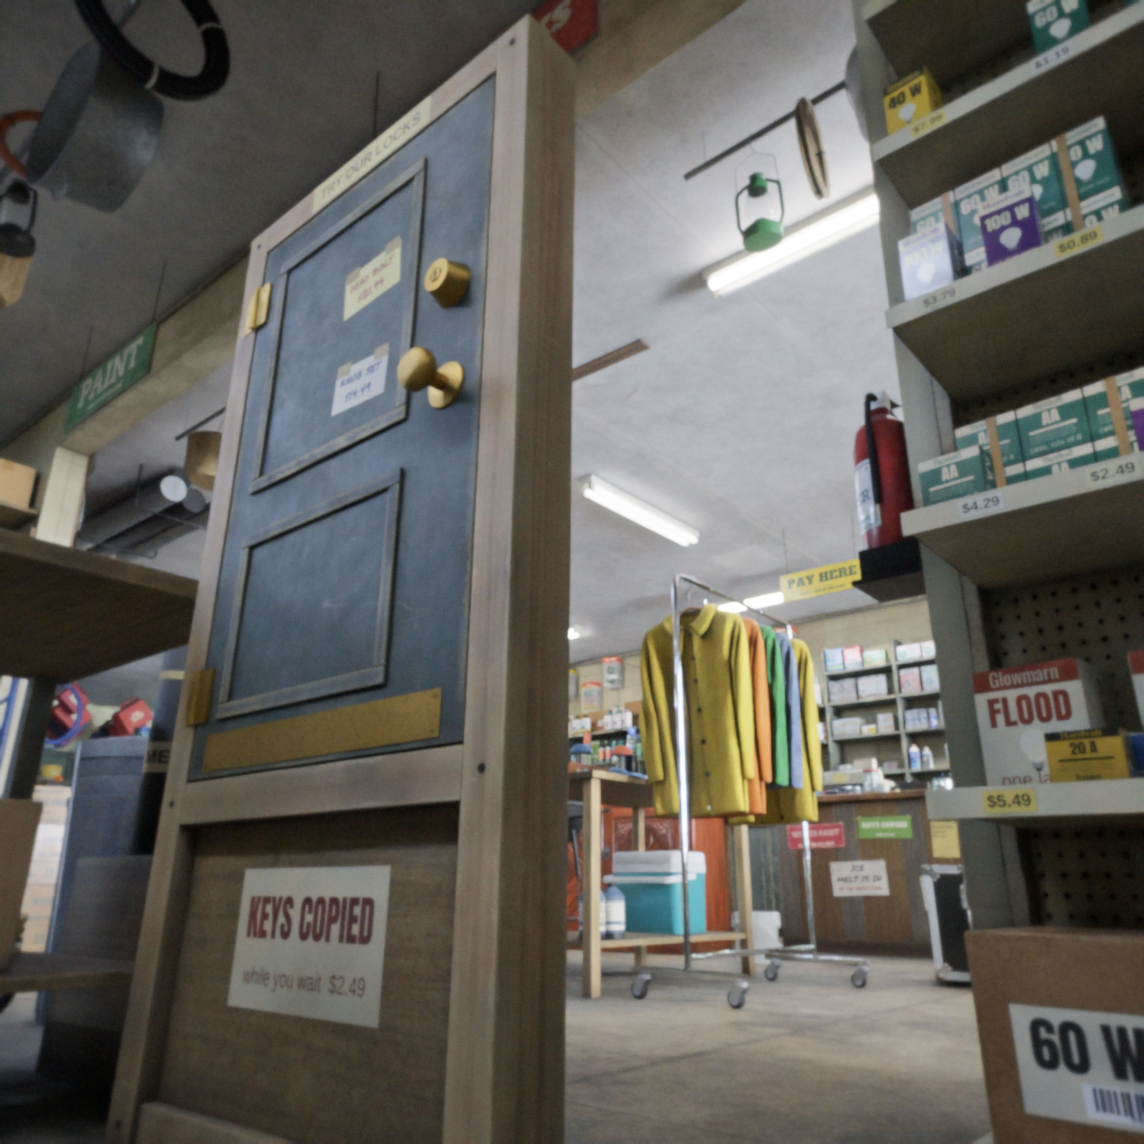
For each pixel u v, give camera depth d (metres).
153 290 3.885
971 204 1.321
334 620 1.138
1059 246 1.102
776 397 4.679
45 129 2.613
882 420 1.589
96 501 6.007
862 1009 2.907
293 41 2.746
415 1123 0.864
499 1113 0.780
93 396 3.834
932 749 7.395
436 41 2.739
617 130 3.048
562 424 1.070
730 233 3.518
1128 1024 0.826
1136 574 1.217
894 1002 3.106
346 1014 0.968
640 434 5.067
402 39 2.734
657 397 4.685
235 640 1.283
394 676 1.026
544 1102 0.822
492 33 2.712
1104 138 1.212
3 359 4.407
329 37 2.731
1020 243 1.158
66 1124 1.460
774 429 5.004
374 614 1.084
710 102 2.940
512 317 1.056
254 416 1.447
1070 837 1.186
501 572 0.949
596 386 4.586
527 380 1.036
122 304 3.980
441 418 1.101
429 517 1.063
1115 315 1.217
